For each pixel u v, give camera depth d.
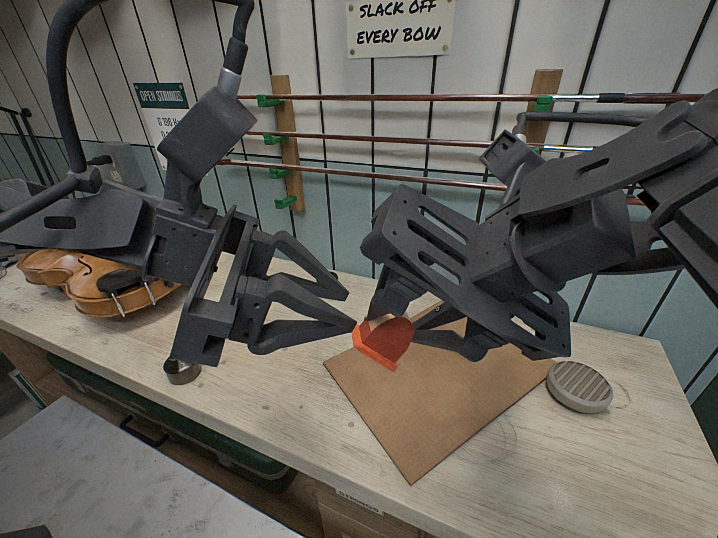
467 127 0.500
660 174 0.109
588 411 0.414
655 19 0.370
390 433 0.407
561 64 0.421
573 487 0.355
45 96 0.859
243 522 0.431
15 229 0.172
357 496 0.382
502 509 0.339
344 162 0.613
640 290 0.518
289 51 0.549
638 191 0.455
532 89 0.433
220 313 0.170
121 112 0.777
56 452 0.518
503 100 0.430
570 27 0.400
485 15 0.426
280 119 0.602
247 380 0.488
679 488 0.351
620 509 0.337
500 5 0.416
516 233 0.165
